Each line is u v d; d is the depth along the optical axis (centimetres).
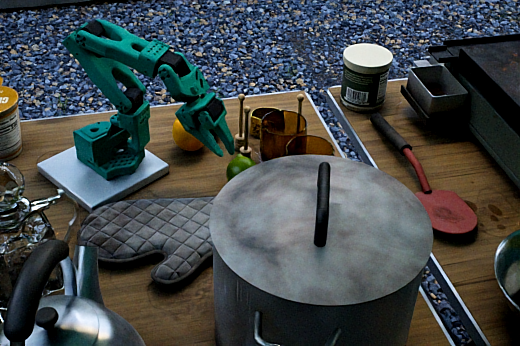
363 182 77.0
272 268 66.4
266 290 64.7
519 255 93.6
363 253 67.6
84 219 100.9
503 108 108.5
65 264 71.3
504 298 92.5
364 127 125.3
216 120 101.1
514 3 357.5
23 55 300.0
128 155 110.9
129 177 109.1
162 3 347.8
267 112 123.6
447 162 117.2
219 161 116.1
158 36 315.8
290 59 302.4
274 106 130.5
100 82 102.0
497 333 87.7
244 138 112.9
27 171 112.8
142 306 90.1
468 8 350.4
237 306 69.9
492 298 92.4
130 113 105.3
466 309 90.9
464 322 91.3
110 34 102.2
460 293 93.1
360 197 74.4
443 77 127.0
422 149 120.1
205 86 102.8
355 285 65.0
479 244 100.9
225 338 76.1
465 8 348.7
